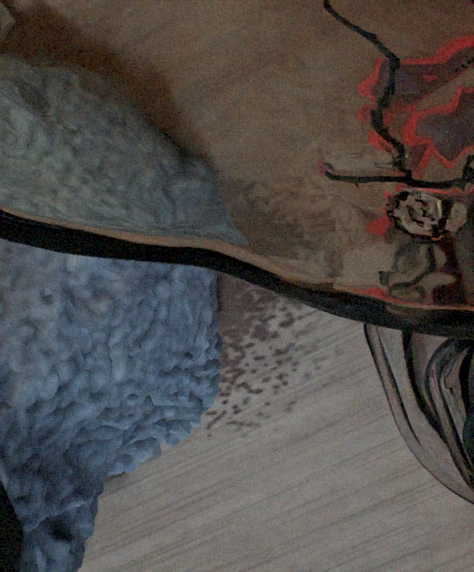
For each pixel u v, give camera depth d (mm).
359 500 408
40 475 290
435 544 418
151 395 315
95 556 422
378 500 408
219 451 399
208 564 423
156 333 306
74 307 292
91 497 310
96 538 418
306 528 415
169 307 311
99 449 310
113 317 297
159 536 417
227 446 398
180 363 317
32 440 288
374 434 395
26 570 293
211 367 327
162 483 406
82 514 313
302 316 374
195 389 328
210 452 399
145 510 412
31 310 286
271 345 379
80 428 304
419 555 420
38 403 289
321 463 401
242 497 408
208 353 324
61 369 289
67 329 290
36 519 286
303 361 382
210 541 418
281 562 422
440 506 410
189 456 400
